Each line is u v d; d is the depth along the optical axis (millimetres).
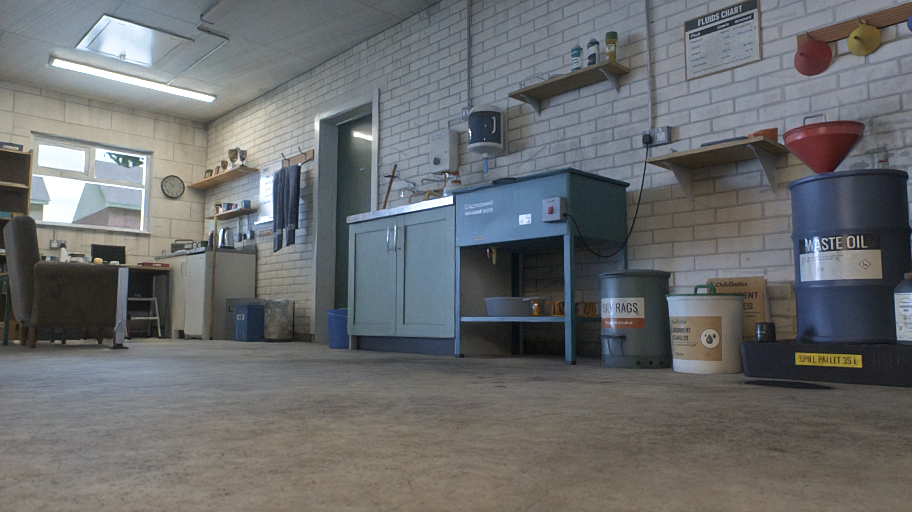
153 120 7409
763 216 3004
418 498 747
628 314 2775
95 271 4706
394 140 5102
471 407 1522
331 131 5993
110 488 787
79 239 6811
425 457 969
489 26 4407
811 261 2347
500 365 2921
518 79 4179
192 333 6409
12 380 2150
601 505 721
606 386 2012
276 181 6163
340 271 5846
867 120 2719
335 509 703
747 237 3049
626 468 901
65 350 4173
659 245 3375
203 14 5030
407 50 5055
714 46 3222
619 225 3307
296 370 2603
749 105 3082
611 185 3281
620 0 3650
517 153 4144
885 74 2683
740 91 3119
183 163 7610
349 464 921
